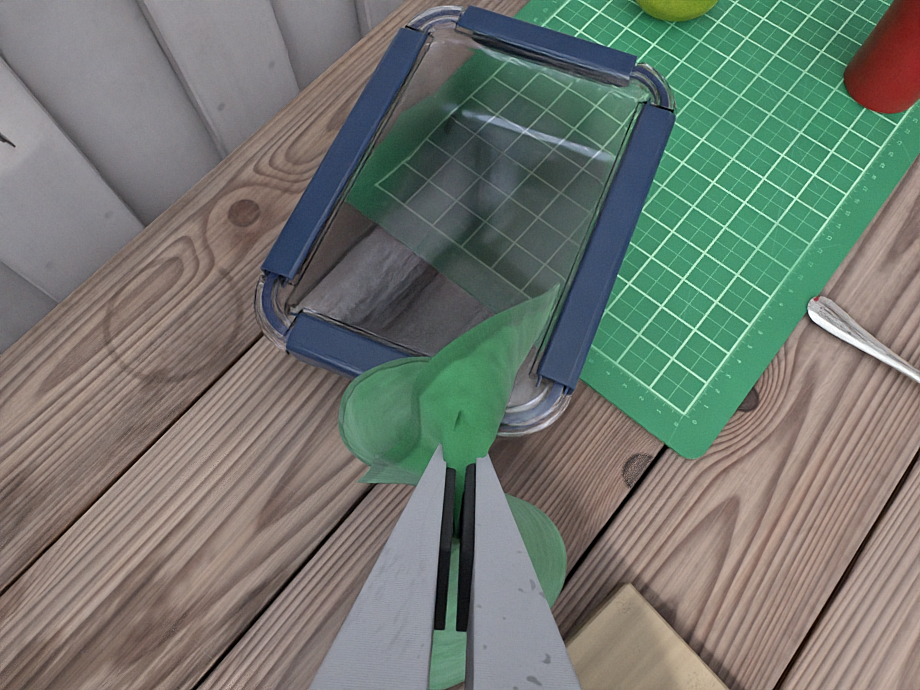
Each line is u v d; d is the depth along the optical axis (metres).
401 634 0.092
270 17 0.682
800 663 0.366
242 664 0.368
